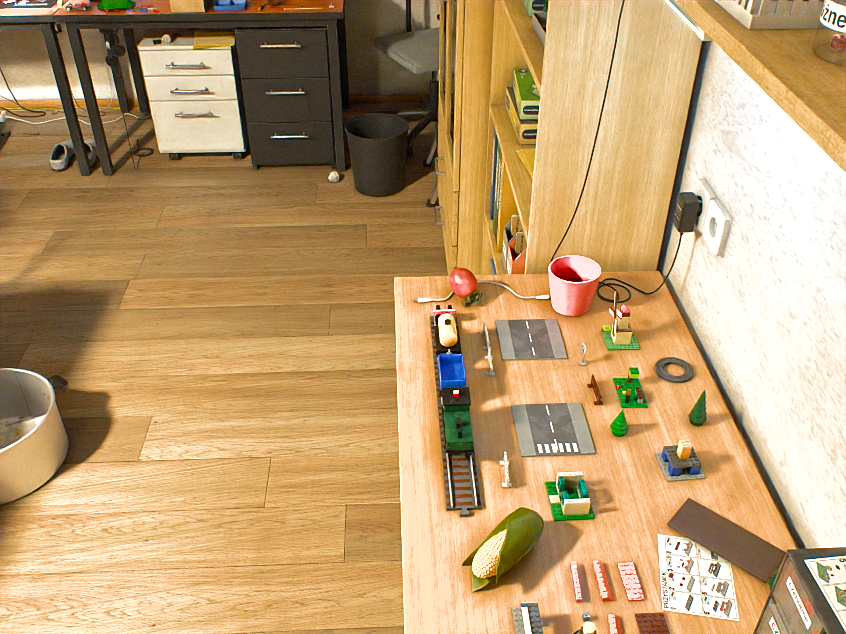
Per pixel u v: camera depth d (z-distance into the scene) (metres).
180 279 3.160
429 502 1.325
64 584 2.065
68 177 3.836
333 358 2.783
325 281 3.153
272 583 2.070
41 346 2.828
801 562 0.946
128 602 2.025
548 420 1.474
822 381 1.212
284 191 3.735
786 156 1.303
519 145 2.237
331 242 3.382
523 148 2.222
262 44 3.531
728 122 1.522
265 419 2.544
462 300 1.775
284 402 2.607
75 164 3.945
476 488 1.341
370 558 2.132
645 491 1.346
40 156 4.012
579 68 1.606
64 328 2.910
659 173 1.750
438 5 4.290
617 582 1.206
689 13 1.048
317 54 3.568
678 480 1.364
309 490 2.315
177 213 3.569
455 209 2.712
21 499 2.285
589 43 1.578
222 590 2.053
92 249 3.331
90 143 3.966
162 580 2.076
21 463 2.234
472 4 2.324
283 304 3.032
